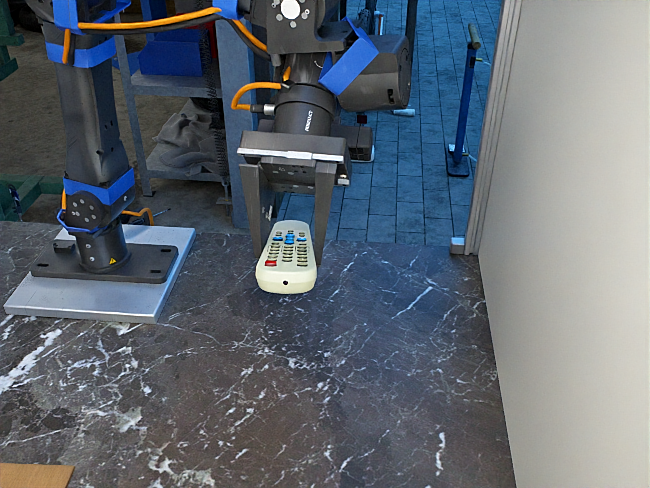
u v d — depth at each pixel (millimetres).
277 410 701
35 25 4162
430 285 879
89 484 626
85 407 704
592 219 450
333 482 629
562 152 534
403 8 4718
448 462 648
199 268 908
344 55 582
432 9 4699
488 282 838
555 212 544
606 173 428
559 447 496
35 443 665
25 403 708
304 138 592
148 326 810
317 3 570
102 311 809
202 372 746
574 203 493
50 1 634
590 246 451
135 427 682
